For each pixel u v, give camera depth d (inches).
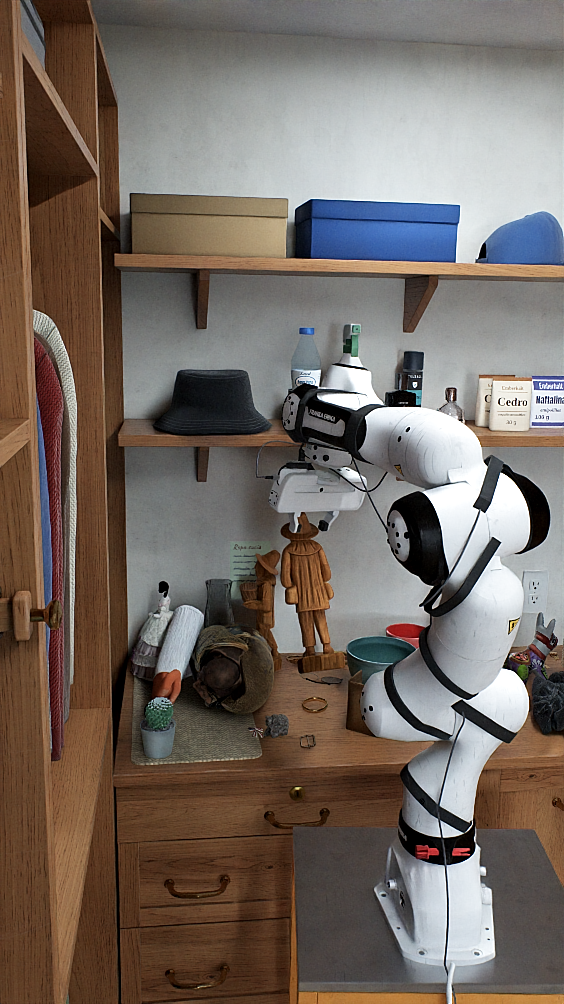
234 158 77.56
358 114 78.02
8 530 29.47
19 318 28.05
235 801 67.02
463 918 50.07
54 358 51.41
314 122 77.72
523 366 84.83
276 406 82.76
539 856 59.48
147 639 80.17
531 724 73.85
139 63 74.99
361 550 86.87
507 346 84.21
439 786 51.43
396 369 83.38
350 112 77.91
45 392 47.73
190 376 72.71
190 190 77.69
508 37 75.46
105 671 61.82
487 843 60.81
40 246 55.25
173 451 82.49
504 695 50.93
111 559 83.16
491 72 78.62
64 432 51.49
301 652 88.43
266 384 82.20
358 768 66.89
